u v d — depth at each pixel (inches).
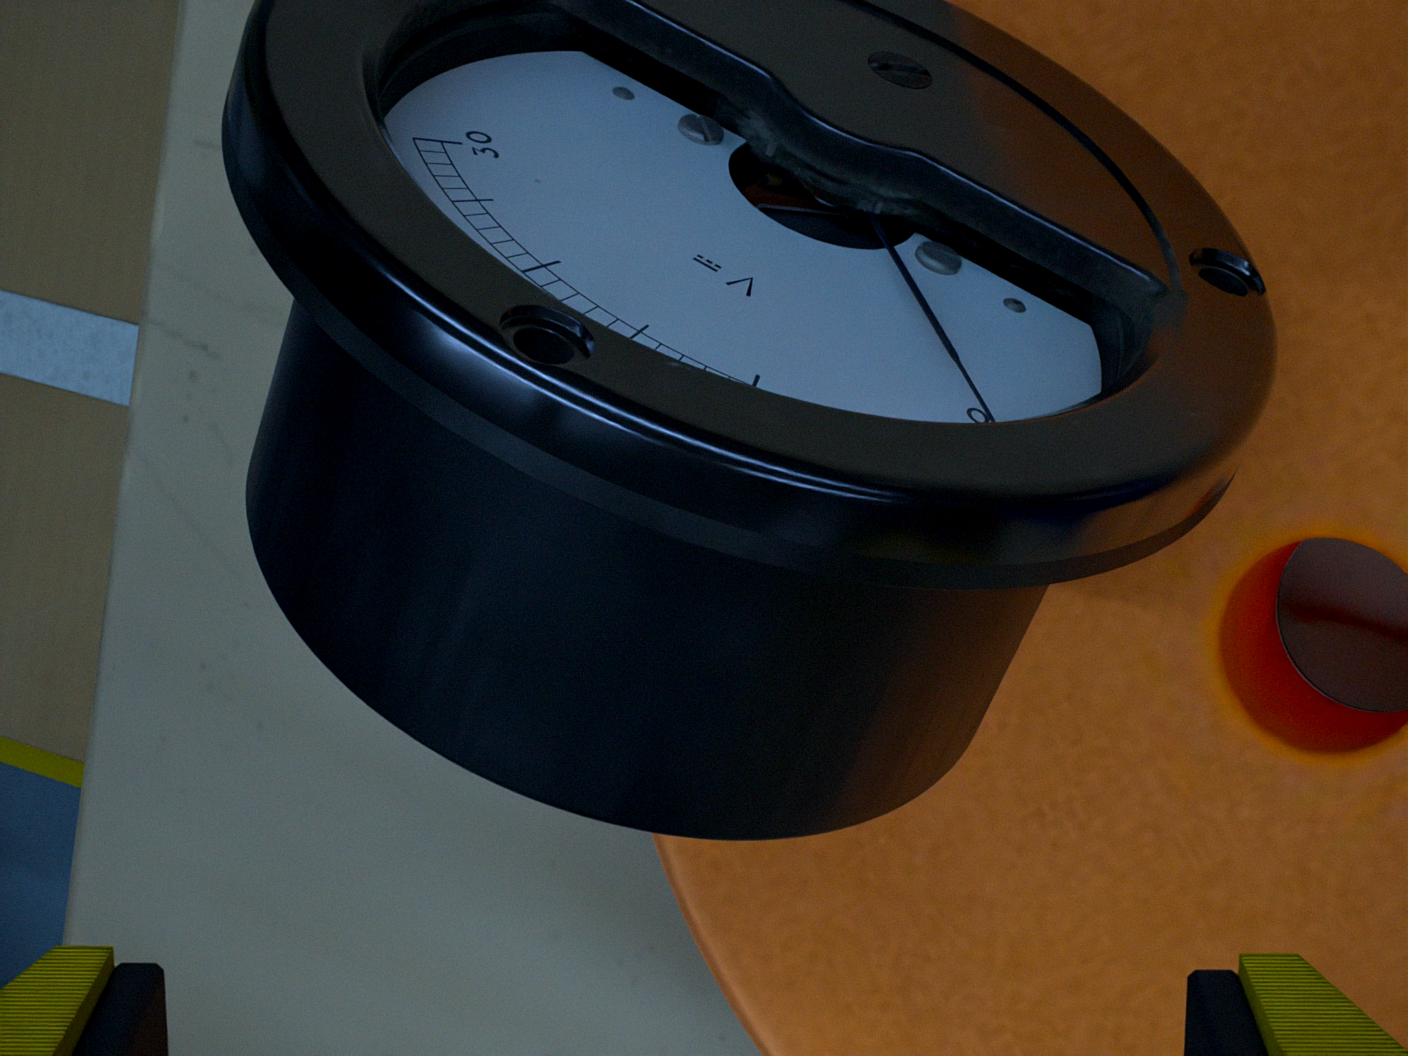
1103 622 11.50
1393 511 10.98
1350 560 11.97
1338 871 11.24
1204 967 11.51
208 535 14.24
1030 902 11.78
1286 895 11.34
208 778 14.42
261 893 14.38
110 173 35.60
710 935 12.39
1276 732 11.34
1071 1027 11.77
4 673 37.21
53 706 36.95
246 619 14.22
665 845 12.43
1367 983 11.25
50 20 35.68
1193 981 4.65
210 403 14.14
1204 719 11.38
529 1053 13.86
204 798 14.45
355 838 14.11
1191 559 11.33
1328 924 11.28
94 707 14.68
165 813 14.56
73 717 36.85
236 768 14.35
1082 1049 11.76
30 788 57.52
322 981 14.30
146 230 35.49
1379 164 10.84
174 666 14.42
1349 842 11.21
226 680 14.31
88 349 36.01
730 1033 13.41
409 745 13.92
